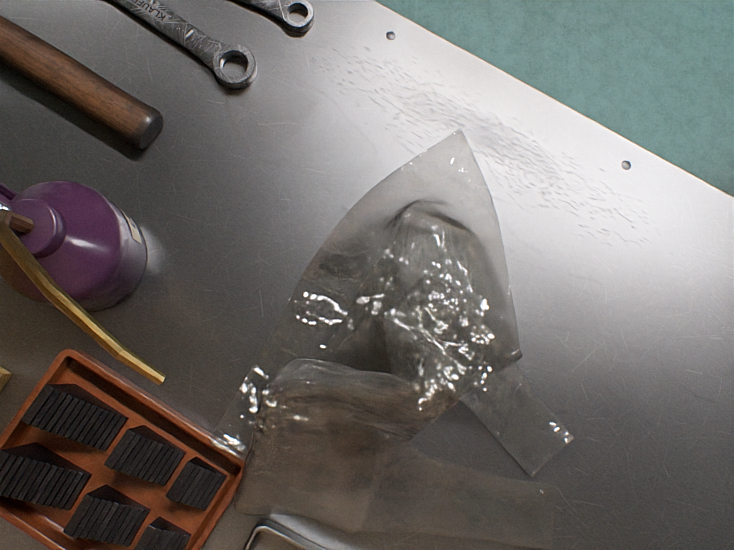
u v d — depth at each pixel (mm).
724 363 447
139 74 464
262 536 409
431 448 427
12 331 427
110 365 426
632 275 455
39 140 451
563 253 456
